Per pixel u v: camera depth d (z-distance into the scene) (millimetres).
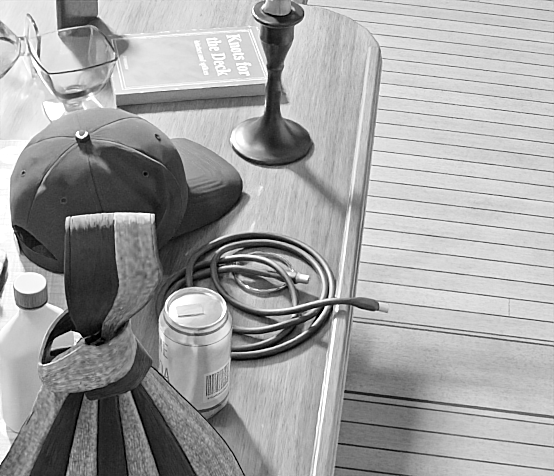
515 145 2965
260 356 1426
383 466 2318
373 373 2471
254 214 1596
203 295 1317
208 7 1924
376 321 2569
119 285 1002
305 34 1874
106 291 1003
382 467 2317
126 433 1110
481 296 2618
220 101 1758
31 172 1484
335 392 1365
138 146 1481
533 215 2793
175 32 1846
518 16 3353
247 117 1733
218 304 1308
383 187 2855
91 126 1494
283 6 1554
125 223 998
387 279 2652
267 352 1427
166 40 1831
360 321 2568
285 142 1669
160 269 1005
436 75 3156
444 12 3360
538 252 2711
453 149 2952
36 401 1113
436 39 3269
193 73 1773
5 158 1668
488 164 2915
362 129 1678
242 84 1755
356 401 2425
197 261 1537
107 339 1065
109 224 996
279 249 1552
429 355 2503
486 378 2462
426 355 2503
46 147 1487
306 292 1501
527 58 3215
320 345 1443
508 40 3271
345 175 1649
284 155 1664
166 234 1525
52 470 1134
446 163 2916
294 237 1567
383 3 3386
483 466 2317
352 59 1830
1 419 1365
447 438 2362
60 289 1500
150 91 1744
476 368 2479
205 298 1314
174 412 1119
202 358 1300
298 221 1587
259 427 1362
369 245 2723
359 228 1546
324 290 1492
